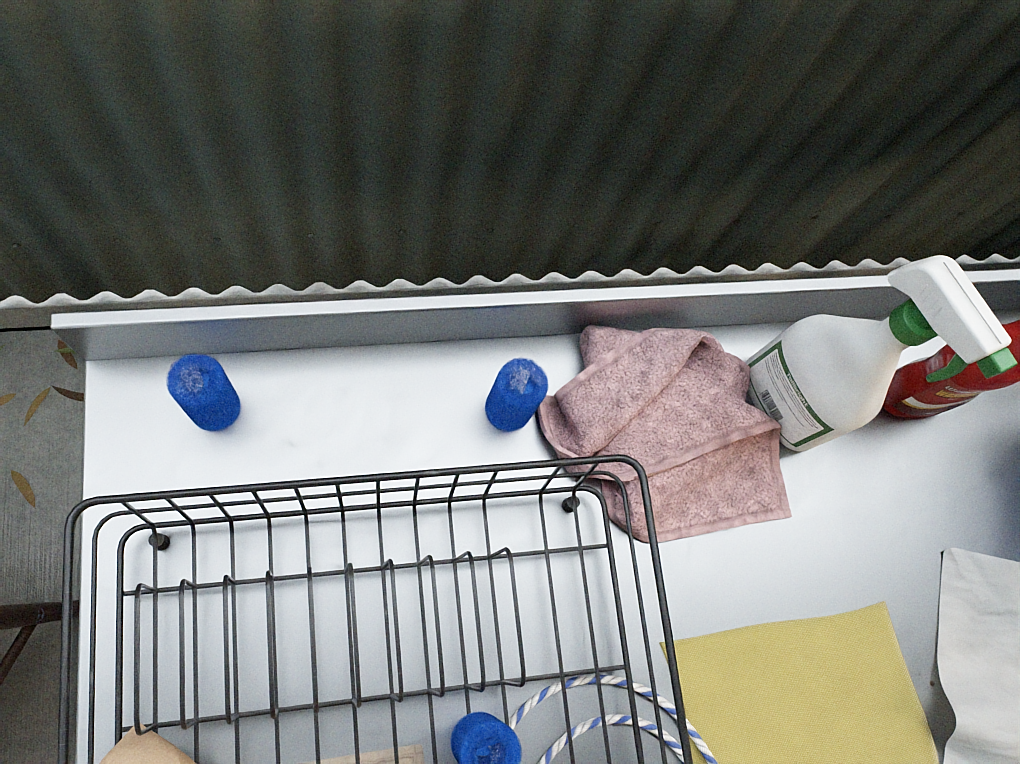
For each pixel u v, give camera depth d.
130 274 1.449
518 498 0.748
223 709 0.666
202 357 0.657
